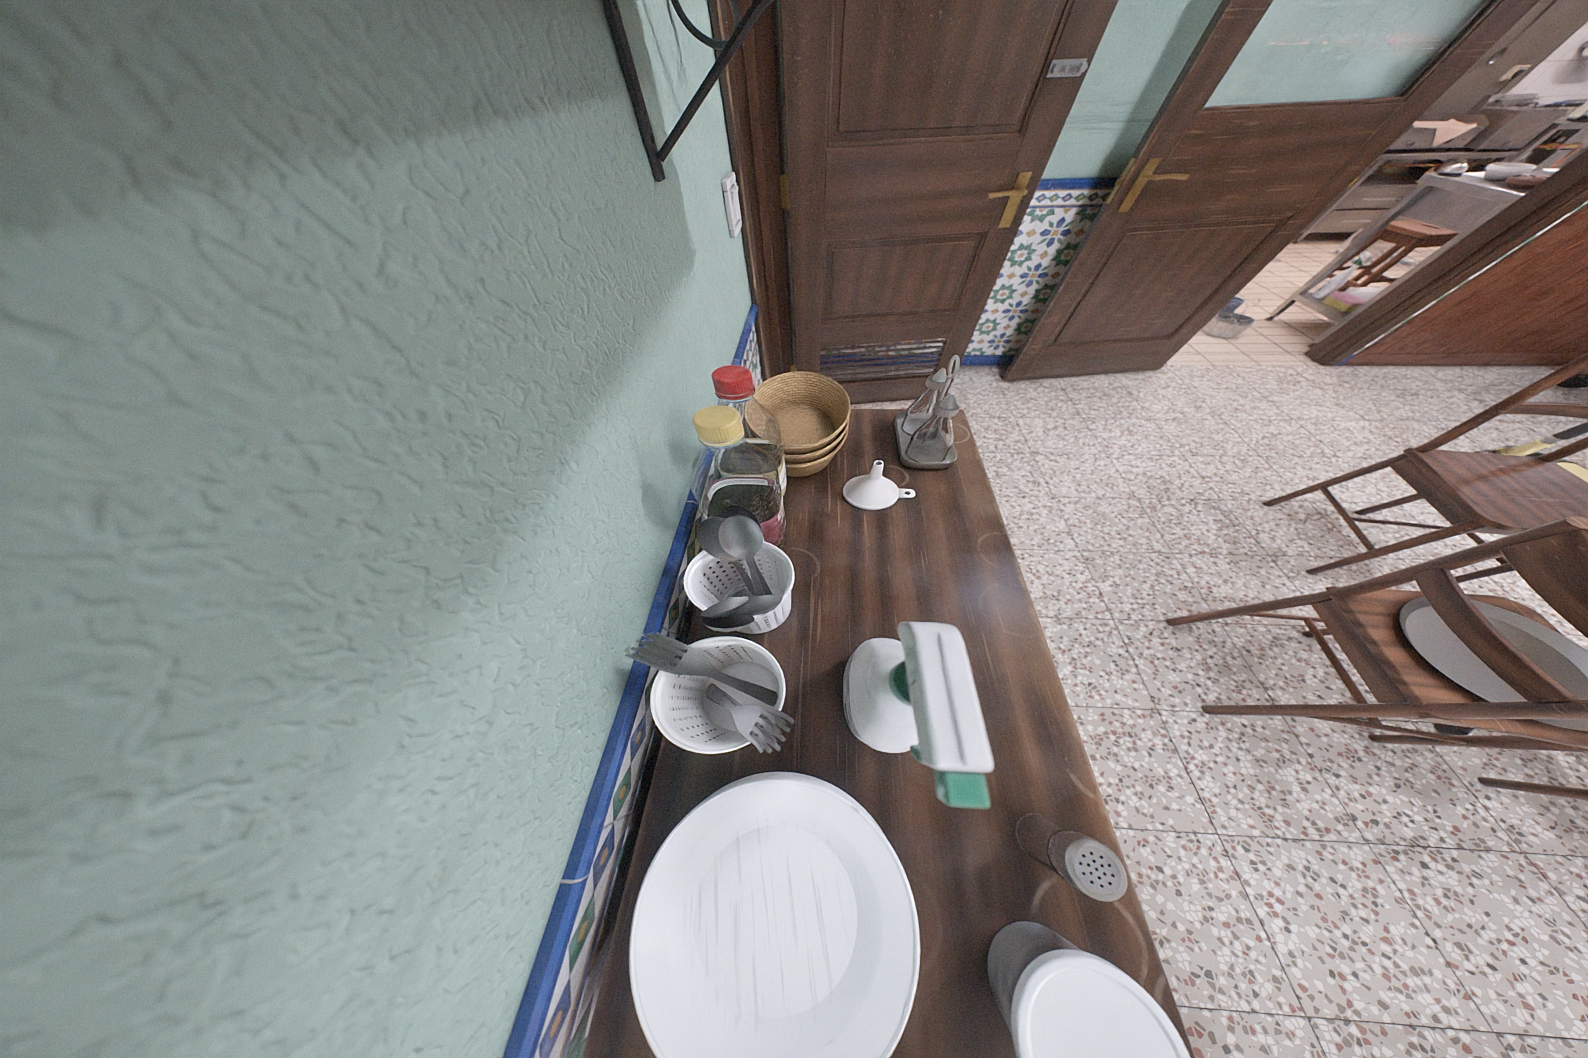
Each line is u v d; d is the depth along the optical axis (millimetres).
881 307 1621
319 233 123
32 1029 82
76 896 86
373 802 145
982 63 1018
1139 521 1565
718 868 291
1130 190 1402
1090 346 2047
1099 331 1970
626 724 319
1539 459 1159
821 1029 240
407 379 151
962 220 1348
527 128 206
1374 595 897
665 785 358
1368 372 2196
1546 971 797
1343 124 1291
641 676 344
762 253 1437
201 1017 105
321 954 131
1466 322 1986
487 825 197
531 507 219
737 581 477
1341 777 1012
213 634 105
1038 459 1812
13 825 79
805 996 251
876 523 549
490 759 197
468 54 171
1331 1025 761
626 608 334
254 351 110
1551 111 2725
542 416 225
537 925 237
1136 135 1408
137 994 95
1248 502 1613
